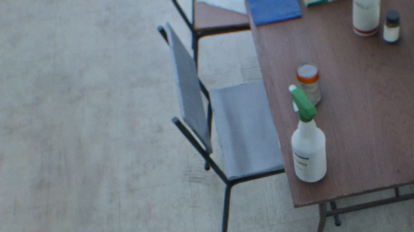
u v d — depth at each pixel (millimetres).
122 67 2812
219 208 2377
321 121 1636
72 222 2369
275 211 2359
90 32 2947
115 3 3055
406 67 1730
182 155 2524
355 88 1695
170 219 2359
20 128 2638
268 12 1869
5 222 2382
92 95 2725
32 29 2976
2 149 2579
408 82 1699
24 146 2583
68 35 2942
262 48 1794
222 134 1981
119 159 2526
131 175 2479
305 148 1409
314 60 1759
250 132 1981
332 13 1864
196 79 1884
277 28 1838
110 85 2753
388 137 1598
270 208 2368
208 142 1742
